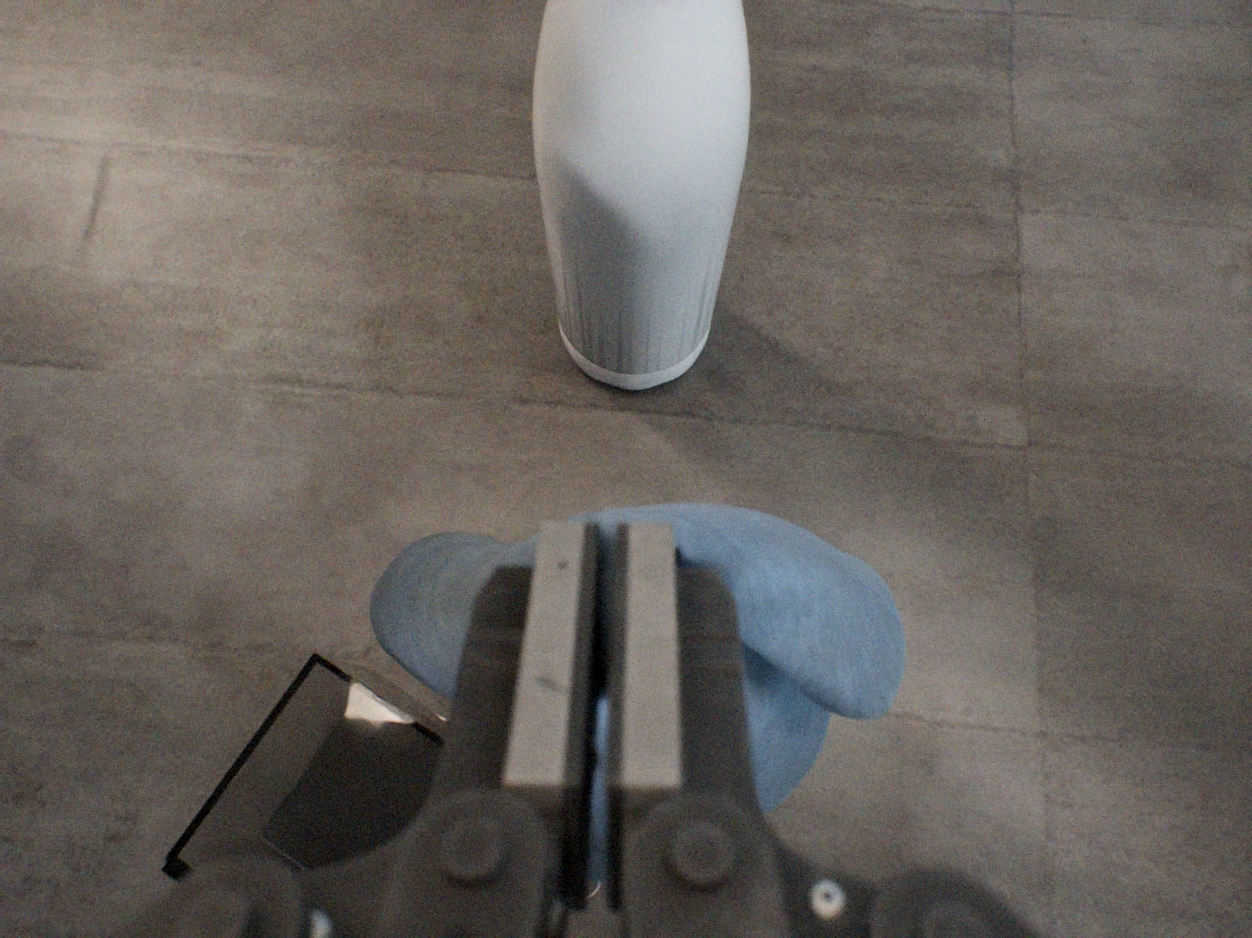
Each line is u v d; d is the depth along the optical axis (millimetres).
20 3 488
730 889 71
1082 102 471
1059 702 383
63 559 401
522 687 88
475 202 454
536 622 94
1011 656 389
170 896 71
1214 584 398
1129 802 372
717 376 426
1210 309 437
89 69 476
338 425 419
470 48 481
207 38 482
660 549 103
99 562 400
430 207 453
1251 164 460
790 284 441
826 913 74
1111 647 390
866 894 76
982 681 386
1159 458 415
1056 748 378
